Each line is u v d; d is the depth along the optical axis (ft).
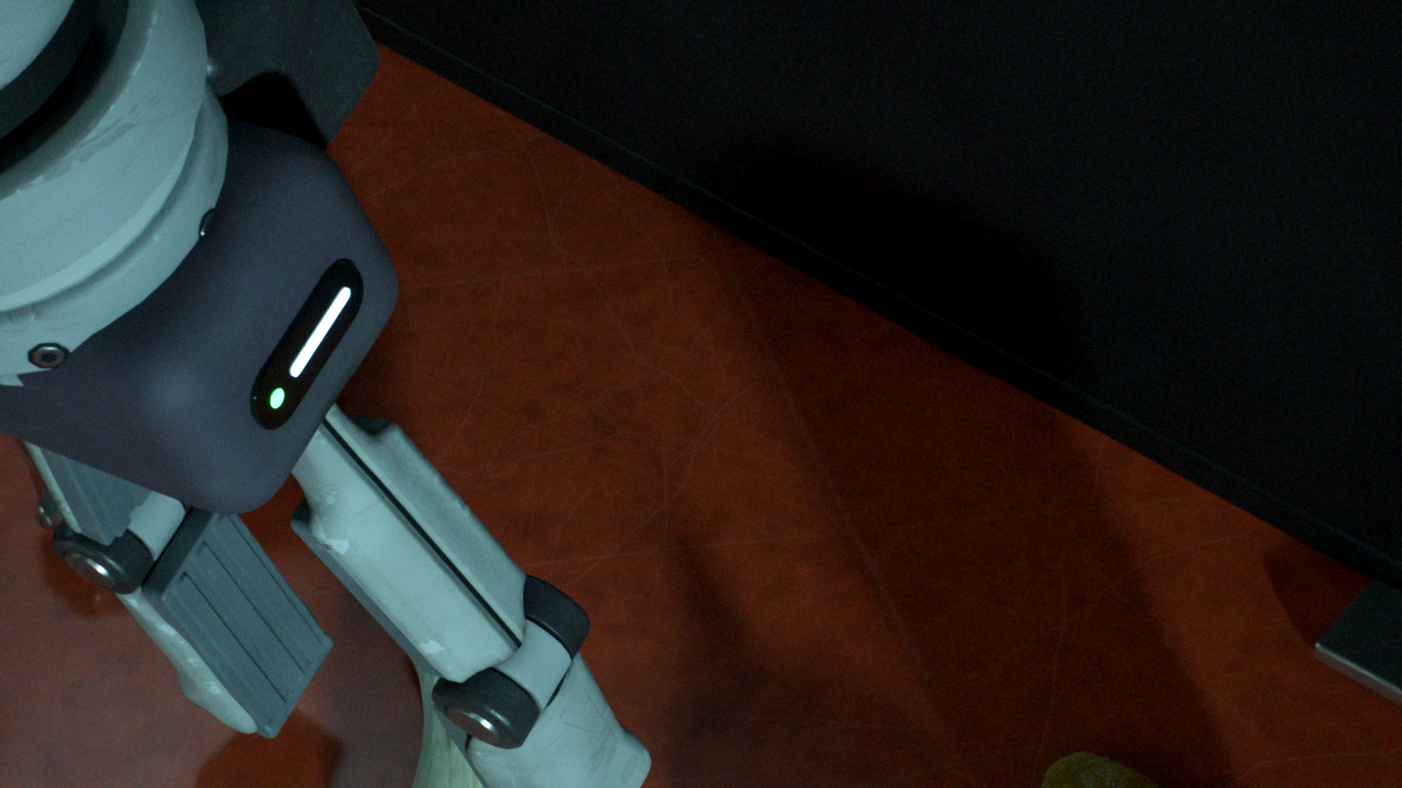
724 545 1.694
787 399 1.761
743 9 1.738
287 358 1.235
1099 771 1.563
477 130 1.890
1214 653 1.656
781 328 1.794
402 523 1.335
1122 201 1.650
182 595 1.496
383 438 1.330
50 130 1.169
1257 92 1.564
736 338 1.789
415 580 1.349
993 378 1.774
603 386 1.764
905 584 1.680
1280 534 1.708
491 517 1.703
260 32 1.264
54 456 1.402
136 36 1.162
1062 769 1.574
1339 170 1.559
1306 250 1.596
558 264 1.822
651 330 1.791
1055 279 1.706
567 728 1.435
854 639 1.657
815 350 1.784
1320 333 1.619
